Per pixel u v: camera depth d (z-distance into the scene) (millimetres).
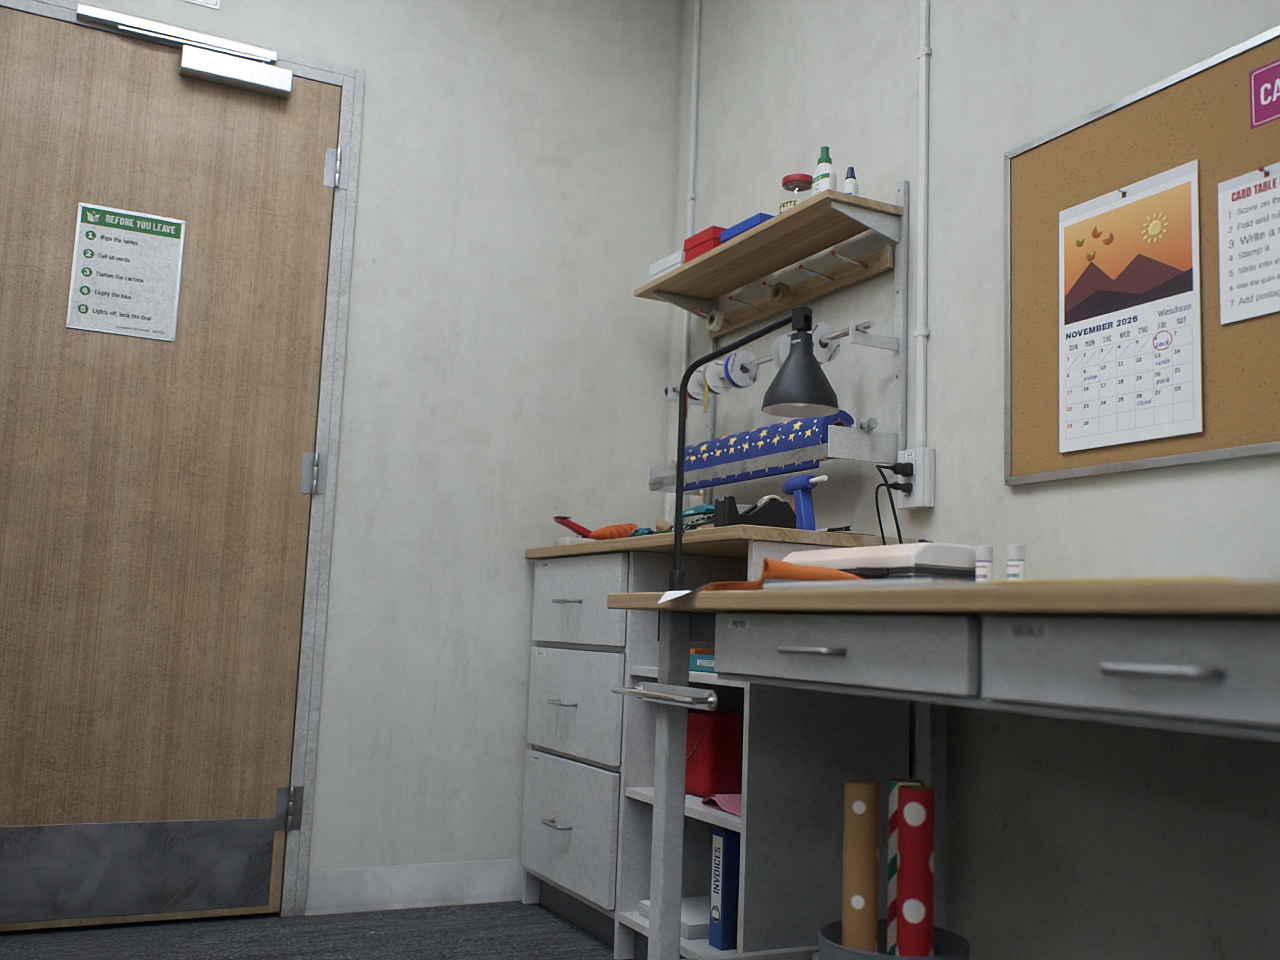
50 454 2660
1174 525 1842
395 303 3065
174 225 2824
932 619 1343
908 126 2528
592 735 2706
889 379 2506
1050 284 2105
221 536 2807
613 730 2612
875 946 1605
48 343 2679
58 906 2580
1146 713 1077
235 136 2912
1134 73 1995
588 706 2739
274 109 2962
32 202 2693
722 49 3303
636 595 1915
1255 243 1744
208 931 2639
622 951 2544
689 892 2630
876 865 1619
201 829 2725
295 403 2915
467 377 3135
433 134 3157
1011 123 2248
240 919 2753
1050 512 2072
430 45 3178
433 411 3083
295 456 2903
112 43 2803
